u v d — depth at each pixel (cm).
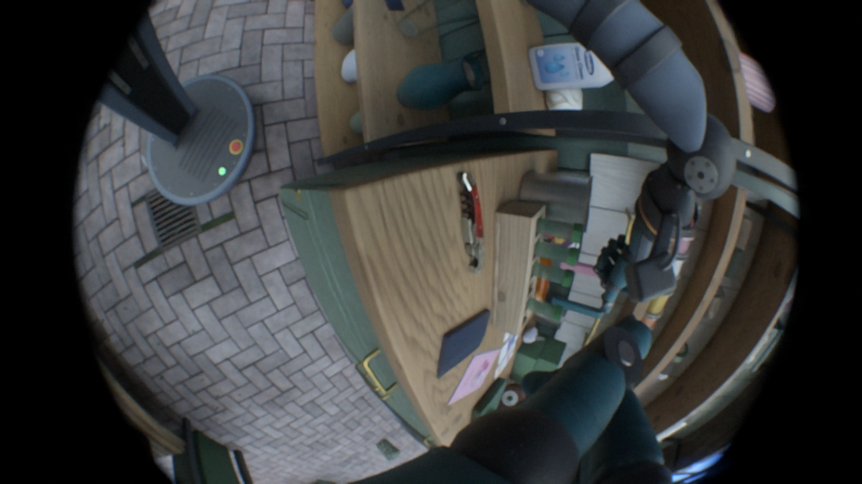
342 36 56.9
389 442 151.0
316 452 89.3
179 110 17.9
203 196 36.4
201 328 45.4
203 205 47.0
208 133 32.9
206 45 23.2
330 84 66.2
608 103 34.8
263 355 70.6
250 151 47.2
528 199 28.9
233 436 40.5
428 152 84.6
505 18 20.5
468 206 18.7
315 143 80.7
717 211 16.9
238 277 62.3
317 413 94.3
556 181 26.4
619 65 6.2
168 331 29.5
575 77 24.6
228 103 35.1
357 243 12.2
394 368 19.9
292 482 60.6
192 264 44.4
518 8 23.9
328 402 101.7
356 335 41.4
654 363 31.1
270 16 39.1
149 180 23.0
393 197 13.4
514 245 23.9
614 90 32.0
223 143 38.1
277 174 70.8
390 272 14.3
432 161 31.9
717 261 15.6
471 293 24.1
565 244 41.1
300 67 63.0
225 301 57.0
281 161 70.8
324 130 70.8
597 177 43.7
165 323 29.0
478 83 42.2
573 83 25.8
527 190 28.9
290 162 74.1
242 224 62.3
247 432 50.3
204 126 31.0
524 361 57.7
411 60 51.6
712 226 19.1
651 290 6.2
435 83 41.2
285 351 80.7
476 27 47.8
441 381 23.7
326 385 100.6
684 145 5.3
